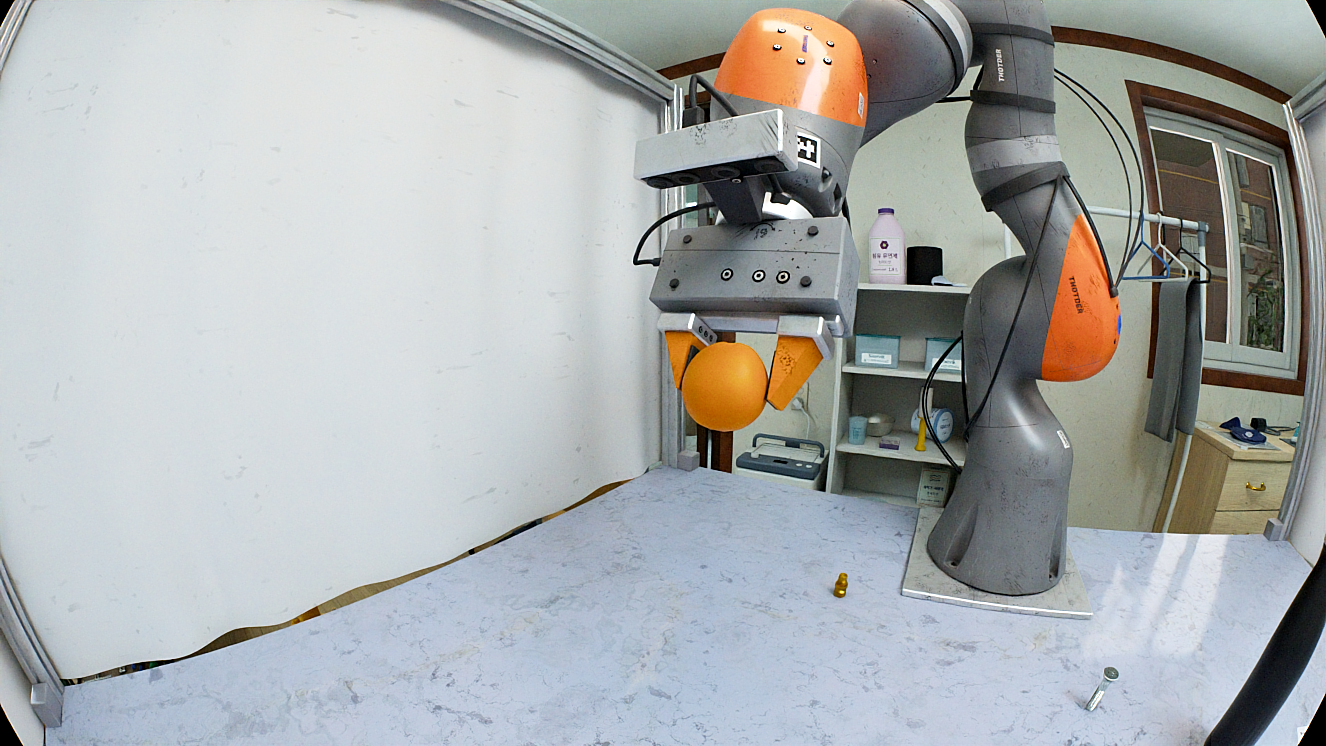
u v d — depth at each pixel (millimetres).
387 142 471
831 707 332
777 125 190
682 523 747
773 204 255
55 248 129
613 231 865
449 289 586
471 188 595
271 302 385
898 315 1545
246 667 276
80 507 161
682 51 1736
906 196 1475
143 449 247
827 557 613
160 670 193
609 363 893
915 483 1565
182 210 270
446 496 594
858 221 1595
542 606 509
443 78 514
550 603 517
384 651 380
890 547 618
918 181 1438
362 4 384
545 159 693
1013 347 458
